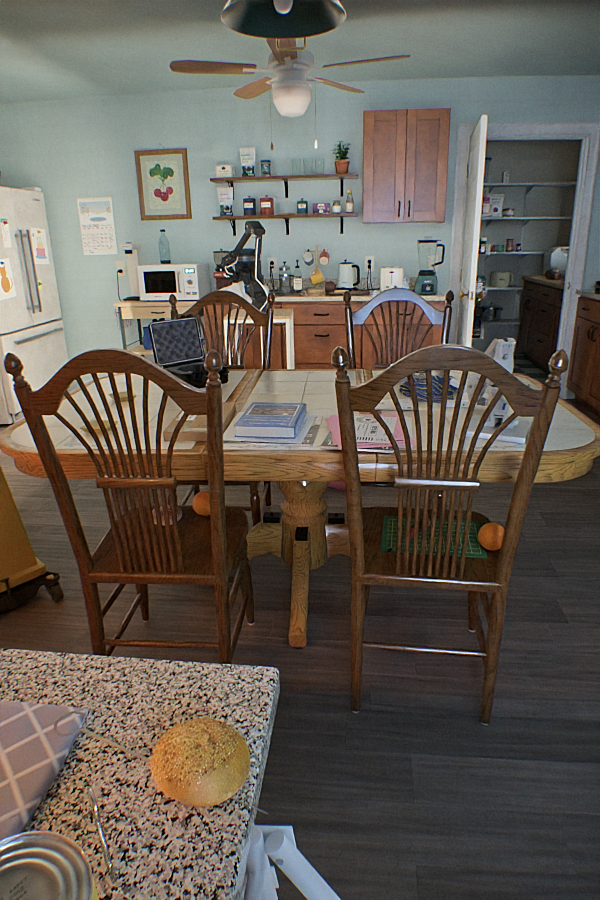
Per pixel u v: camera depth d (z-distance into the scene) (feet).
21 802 1.330
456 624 6.606
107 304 16.103
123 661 1.828
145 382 4.142
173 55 11.307
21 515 9.481
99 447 4.499
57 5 8.635
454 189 14.092
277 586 7.418
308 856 4.093
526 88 13.195
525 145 19.597
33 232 14.453
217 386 4.148
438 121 12.741
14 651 1.875
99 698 1.676
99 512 9.548
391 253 14.848
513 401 4.020
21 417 14.551
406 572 4.953
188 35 10.211
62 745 1.491
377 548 5.393
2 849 0.922
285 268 14.721
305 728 5.224
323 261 14.490
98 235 15.424
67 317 16.357
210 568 5.114
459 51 11.359
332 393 6.947
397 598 7.117
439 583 4.892
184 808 1.338
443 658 6.070
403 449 5.065
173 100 14.070
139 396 6.990
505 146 19.677
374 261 14.963
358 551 4.887
